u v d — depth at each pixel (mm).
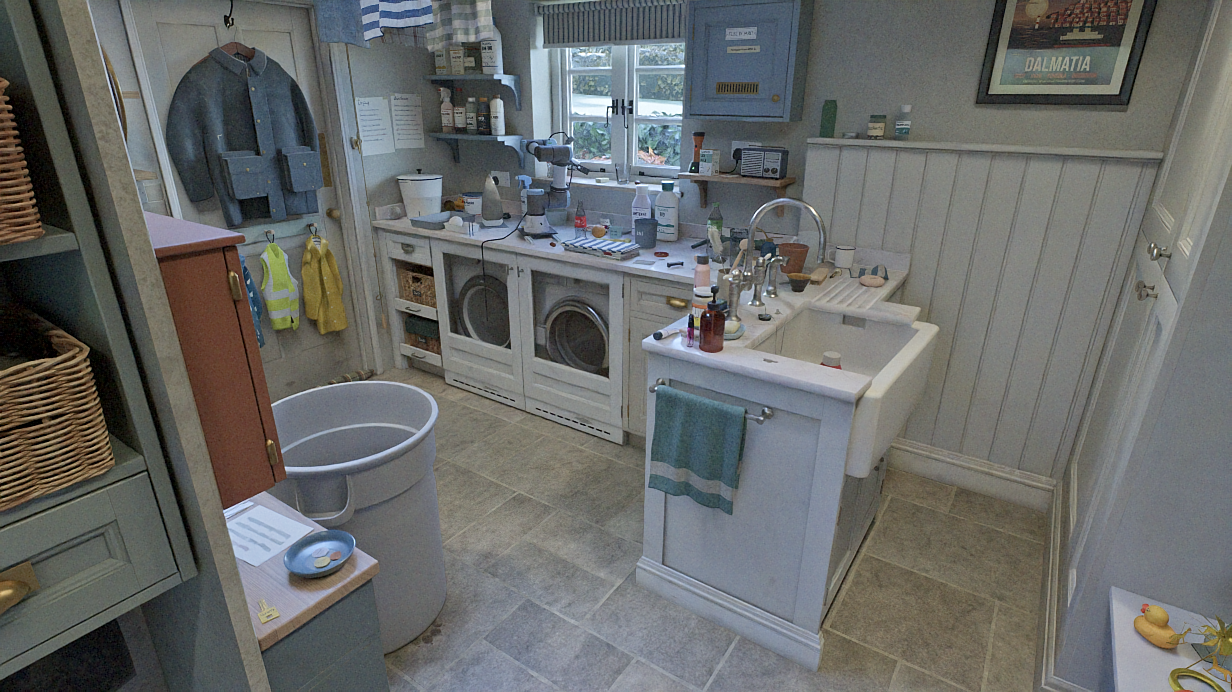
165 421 735
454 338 3561
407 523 1842
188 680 1057
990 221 2444
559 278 3118
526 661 1920
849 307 2209
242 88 2936
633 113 3453
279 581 972
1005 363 2563
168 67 2765
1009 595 2190
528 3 3390
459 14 2322
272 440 844
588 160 3733
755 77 2690
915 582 2246
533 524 2533
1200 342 1326
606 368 3069
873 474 2250
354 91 3377
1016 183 2361
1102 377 2266
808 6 2568
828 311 2258
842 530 1954
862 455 1688
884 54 2528
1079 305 2364
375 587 1828
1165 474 1430
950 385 2708
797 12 2514
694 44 2786
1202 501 1406
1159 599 1511
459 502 2666
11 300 854
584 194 3559
